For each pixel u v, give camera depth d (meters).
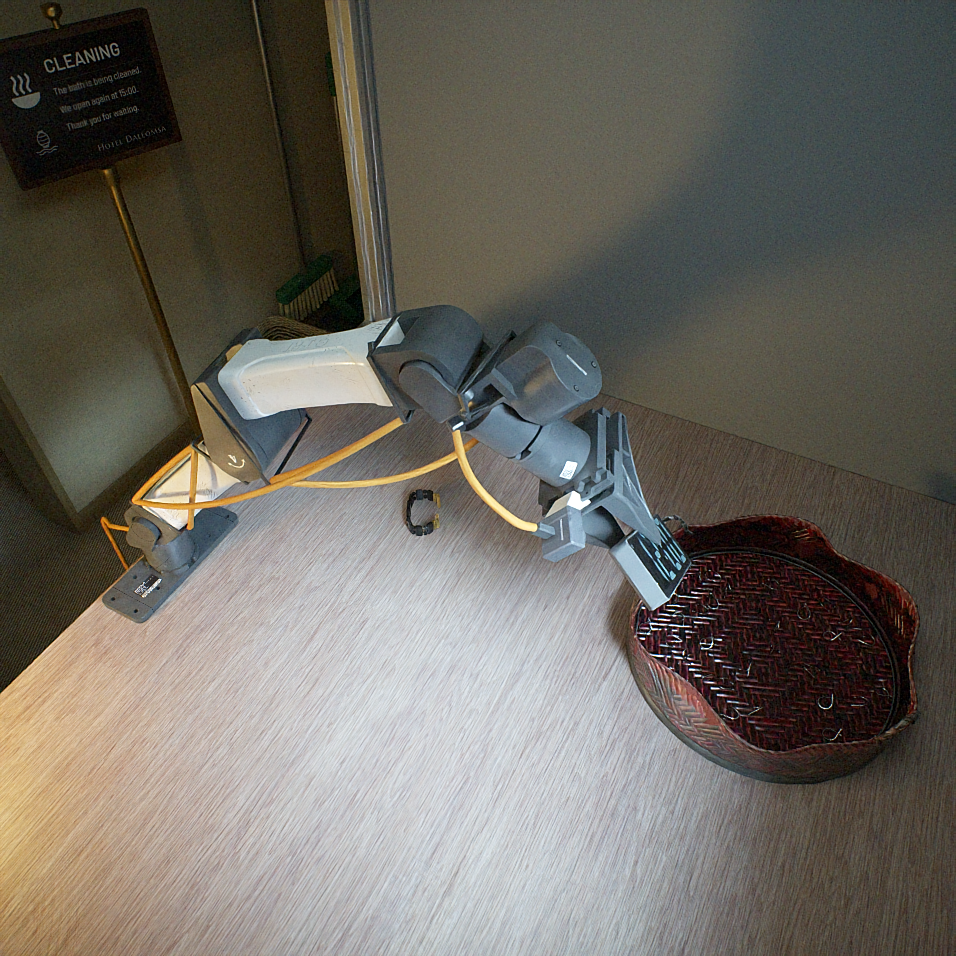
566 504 0.660
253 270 2.401
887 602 0.971
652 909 0.777
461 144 1.133
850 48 0.840
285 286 2.516
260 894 0.789
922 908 0.776
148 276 1.746
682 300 1.130
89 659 0.975
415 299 1.374
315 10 2.260
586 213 1.112
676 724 0.888
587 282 1.186
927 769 0.872
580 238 1.142
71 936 0.765
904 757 0.882
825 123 0.897
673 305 1.142
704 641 0.981
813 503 1.144
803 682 0.941
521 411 0.625
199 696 0.939
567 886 0.792
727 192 1.000
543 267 1.205
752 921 0.769
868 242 0.960
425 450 1.225
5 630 1.921
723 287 1.087
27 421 1.868
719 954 0.750
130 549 2.092
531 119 1.059
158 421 2.257
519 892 0.789
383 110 1.157
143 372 2.143
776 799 0.850
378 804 0.850
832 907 0.777
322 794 0.858
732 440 1.236
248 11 2.044
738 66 0.901
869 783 0.862
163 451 2.309
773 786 0.860
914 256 0.945
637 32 0.927
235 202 2.235
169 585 1.039
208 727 0.912
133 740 0.902
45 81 1.412
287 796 0.857
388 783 0.866
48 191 1.718
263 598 1.036
